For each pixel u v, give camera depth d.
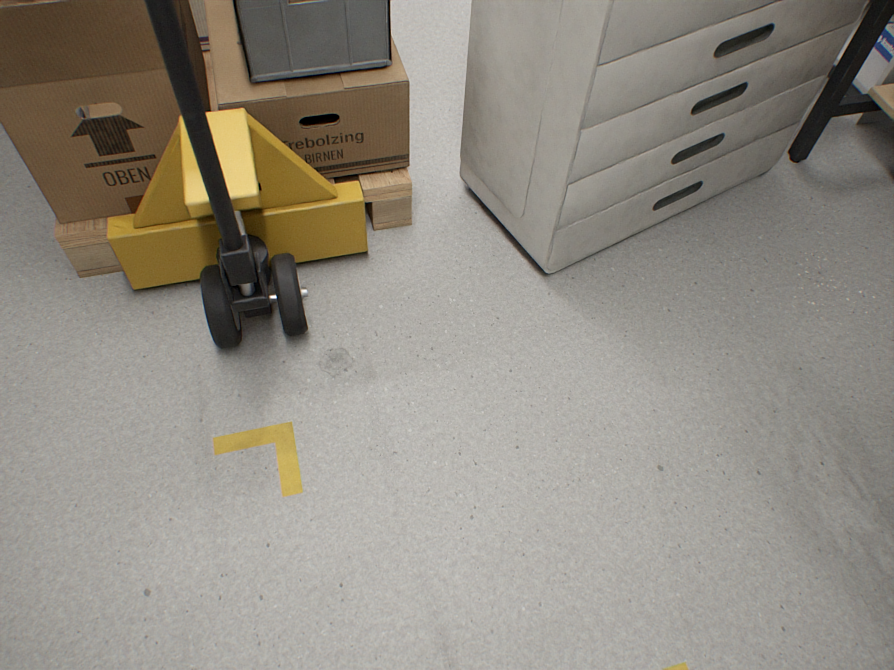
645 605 1.250
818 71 1.656
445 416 1.453
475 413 1.461
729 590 1.272
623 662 1.194
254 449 1.392
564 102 1.304
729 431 1.462
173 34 0.890
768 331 1.619
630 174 1.530
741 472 1.409
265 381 1.483
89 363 1.490
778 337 1.610
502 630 1.215
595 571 1.281
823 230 1.817
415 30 2.265
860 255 1.771
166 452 1.380
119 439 1.392
